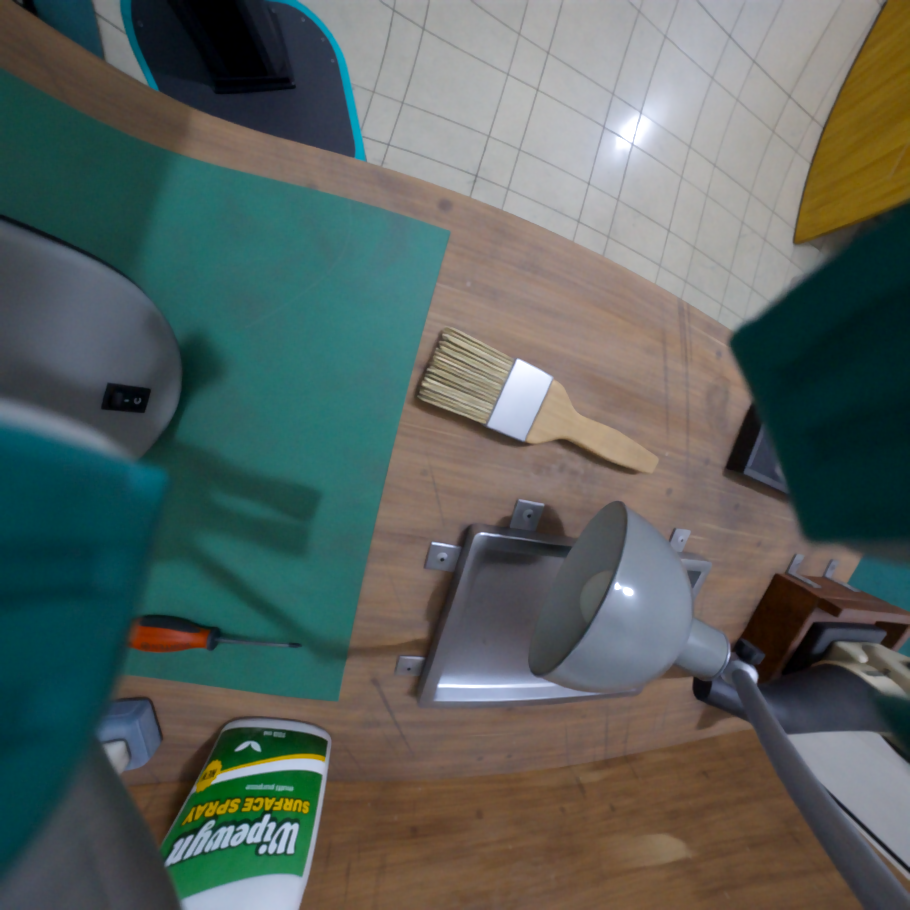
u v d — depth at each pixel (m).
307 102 0.566
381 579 0.246
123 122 0.143
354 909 0.220
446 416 0.225
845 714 0.228
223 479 0.200
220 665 0.232
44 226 0.144
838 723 0.223
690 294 1.148
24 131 0.136
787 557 0.365
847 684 0.251
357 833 0.260
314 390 0.199
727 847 0.320
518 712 0.321
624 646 0.129
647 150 0.973
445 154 0.867
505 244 0.204
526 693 0.295
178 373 0.159
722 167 1.042
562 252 0.212
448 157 0.871
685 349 0.251
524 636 0.285
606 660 0.131
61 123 0.137
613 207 1.007
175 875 0.163
